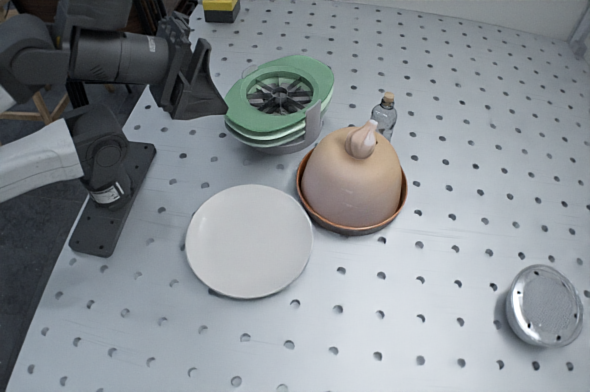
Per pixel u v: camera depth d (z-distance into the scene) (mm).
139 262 485
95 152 429
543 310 396
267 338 429
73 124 443
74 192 1535
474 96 674
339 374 403
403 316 441
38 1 978
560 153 592
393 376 399
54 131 419
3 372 1084
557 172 567
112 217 513
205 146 602
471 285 460
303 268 459
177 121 636
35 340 417
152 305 451
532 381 383
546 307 398
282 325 438
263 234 501
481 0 796
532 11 782
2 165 376
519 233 502
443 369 401
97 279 470
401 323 436
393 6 861
